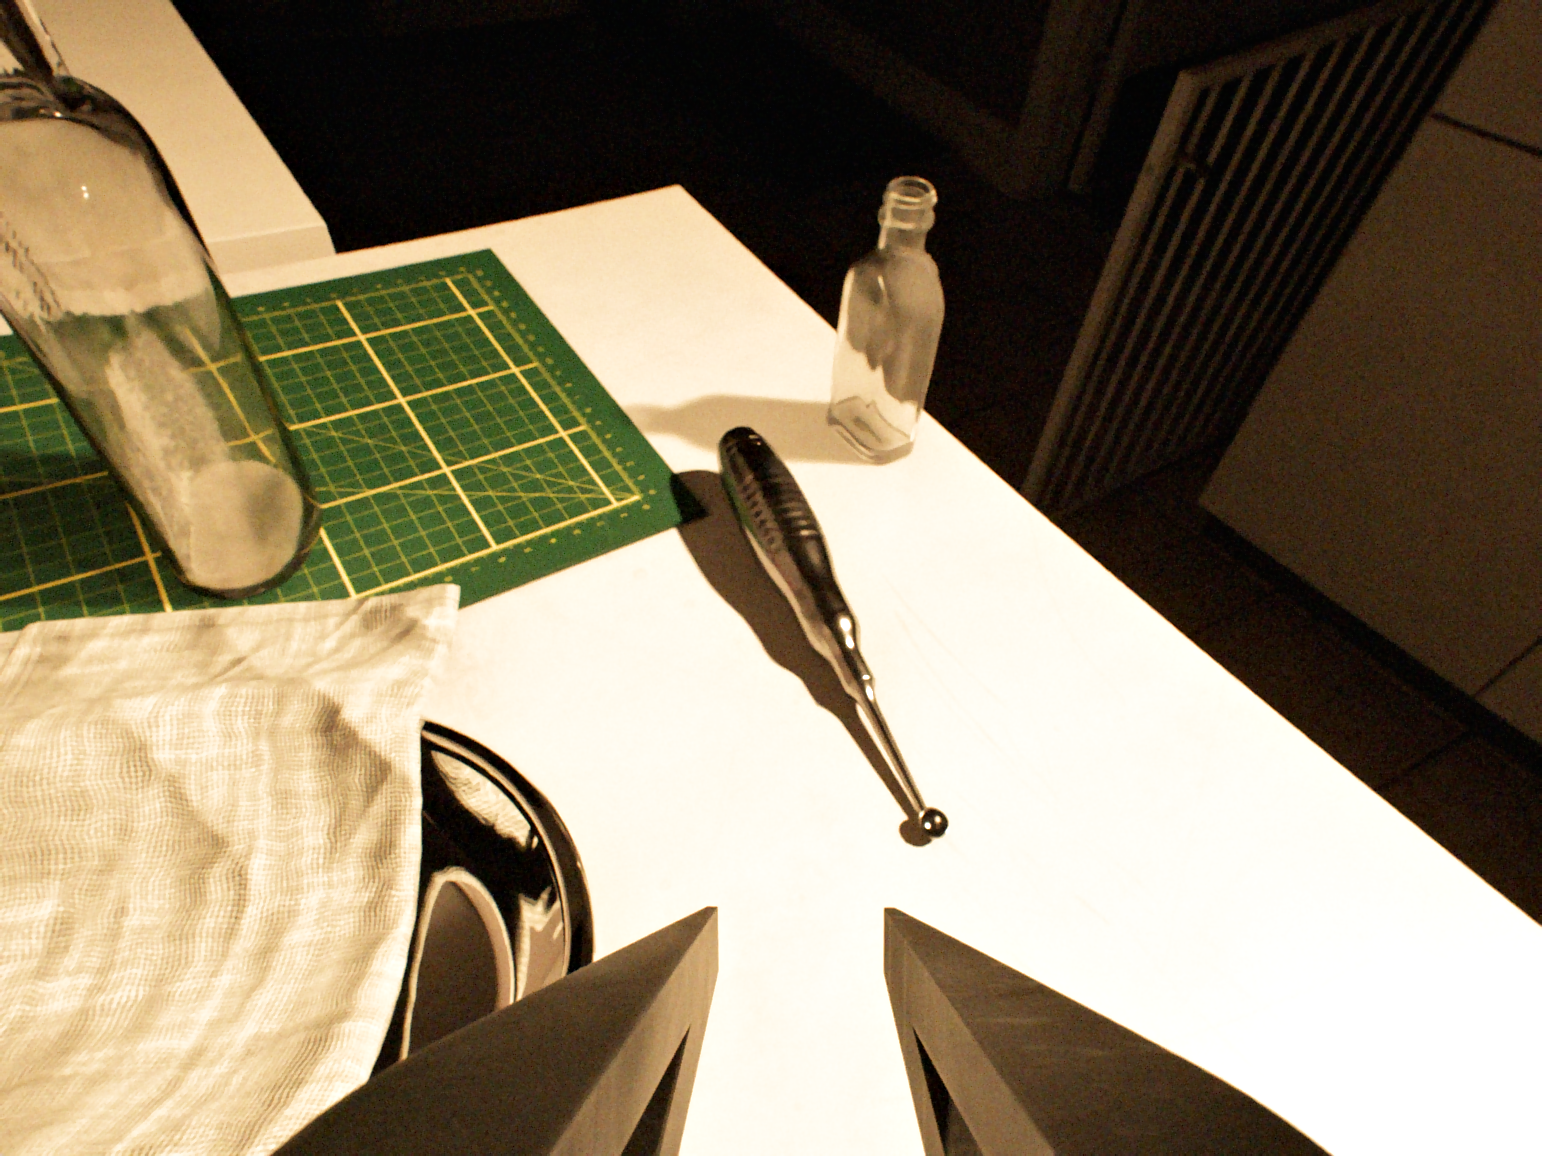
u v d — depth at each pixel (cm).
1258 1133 7.5
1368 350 133.2
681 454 41.3
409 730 27.3
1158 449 189.7
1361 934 29.1
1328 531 146.9
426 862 28.4
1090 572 38.0
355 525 36.8
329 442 39.7
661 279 50.3
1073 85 235.0
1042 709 33.4
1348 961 28.5
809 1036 26.0
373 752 27.2
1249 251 240.8
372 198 232.7
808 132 262.3
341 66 275.0
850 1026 26.2
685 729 31.9
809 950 27.4
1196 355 211.4
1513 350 120.8
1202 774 32.2
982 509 40.1
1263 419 148.6
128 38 61.9
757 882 28.6
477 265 49.2
